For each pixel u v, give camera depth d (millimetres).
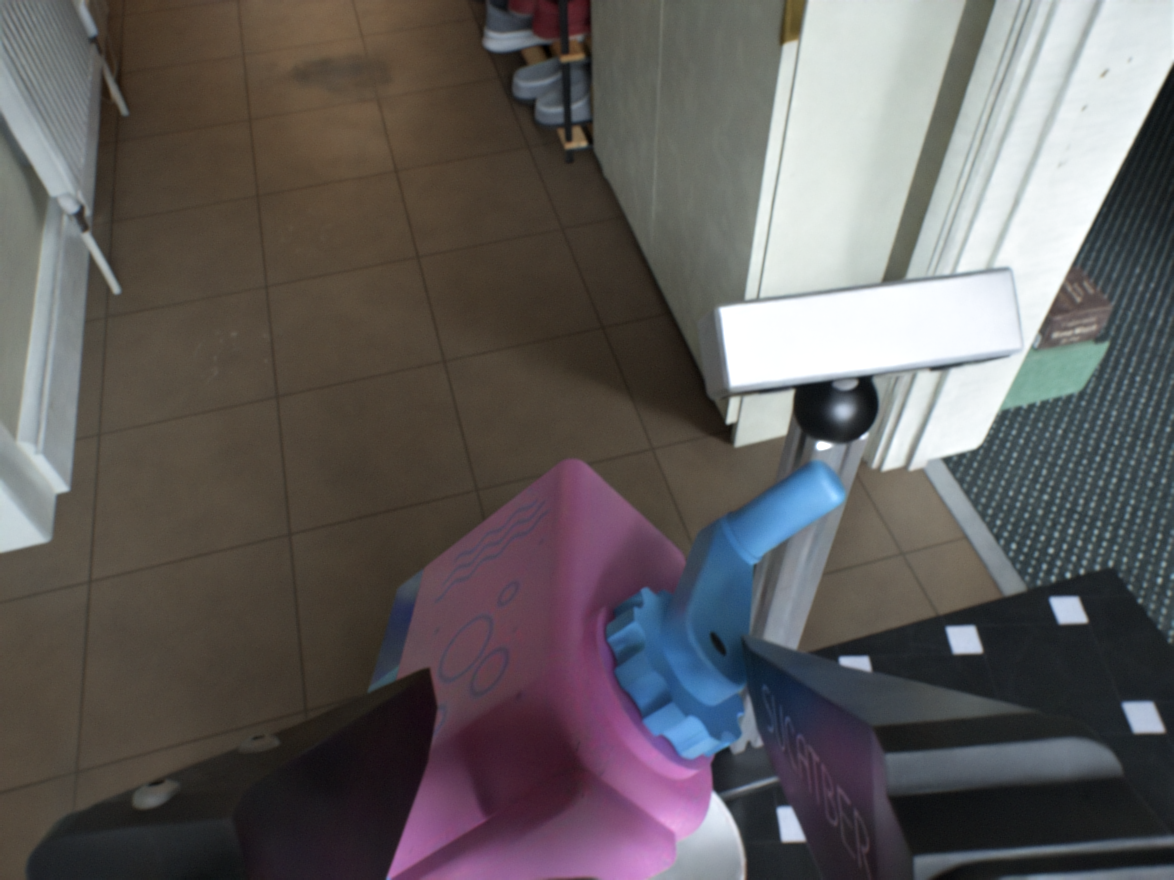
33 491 1458
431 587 257
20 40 1610
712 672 186
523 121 2179
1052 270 1245
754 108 1125
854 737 130
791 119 1088
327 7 2537
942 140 1161
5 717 1307
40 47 1703
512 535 242
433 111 2214
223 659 1351
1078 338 1516
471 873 184
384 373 1693
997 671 567
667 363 1689
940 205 1161
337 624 1381
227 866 124
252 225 1966
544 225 1942
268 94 2277
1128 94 1043
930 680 565
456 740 194
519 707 186
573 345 1724
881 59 1059
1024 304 1285
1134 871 105
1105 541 1434
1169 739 540
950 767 118
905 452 1500
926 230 1201
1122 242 1857
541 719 181
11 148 1695
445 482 1537
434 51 2382
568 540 220
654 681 184
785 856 505
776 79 1049
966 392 1414
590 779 175
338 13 2515
